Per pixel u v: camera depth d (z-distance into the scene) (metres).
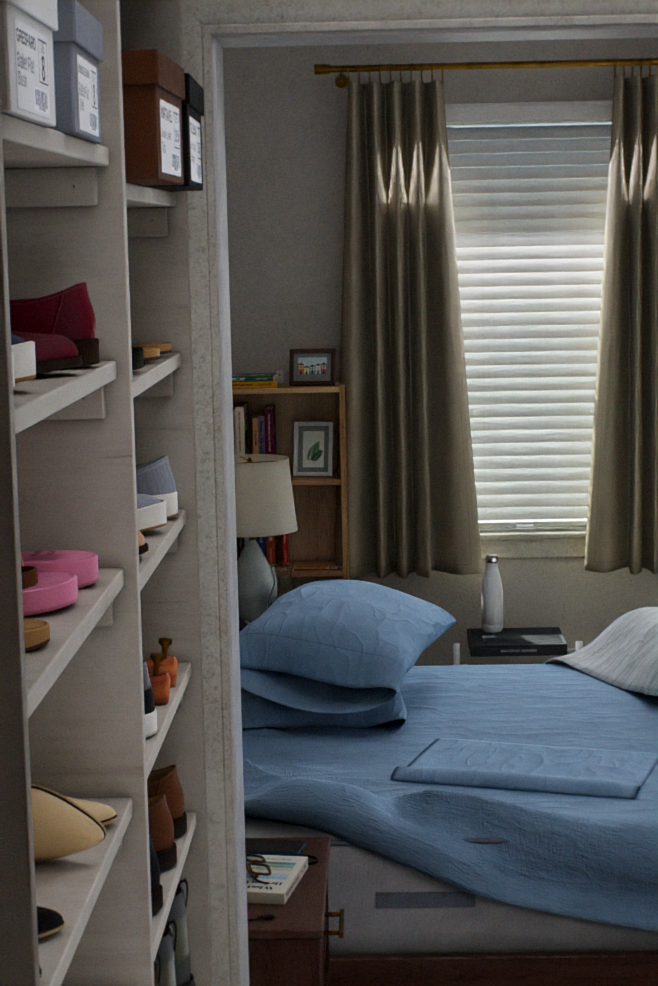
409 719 4.707
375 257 6.070
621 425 6.210
